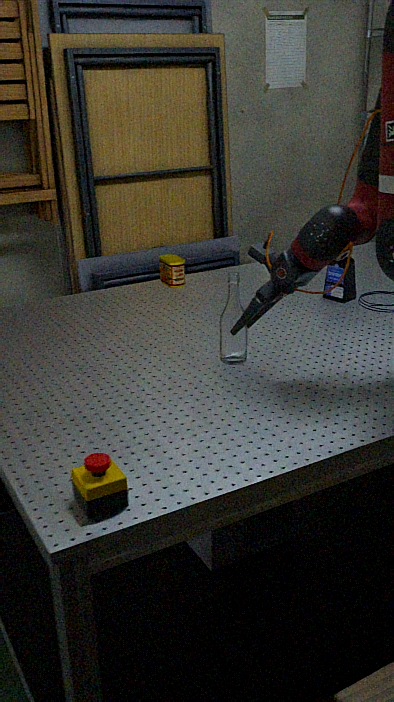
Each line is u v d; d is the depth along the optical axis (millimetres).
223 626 1721
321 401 1416
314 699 1797
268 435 1291
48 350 1696
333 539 2026
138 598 1817
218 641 1676
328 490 2258
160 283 2197
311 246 1352
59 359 1643
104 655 1643
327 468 1225
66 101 2348
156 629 1716
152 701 1521
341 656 1627
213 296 2065
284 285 1399
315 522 2103
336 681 1568
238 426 1325
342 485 2283
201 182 2680
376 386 1476
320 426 1319
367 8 3048
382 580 1863
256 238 3151
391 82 1165
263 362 1605
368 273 2259
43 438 1296
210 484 1144
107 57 2354
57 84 2320
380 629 1702
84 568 1043
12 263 2621
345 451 1234
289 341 1722
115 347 1707
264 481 1156
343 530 2064
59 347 1715
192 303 2009
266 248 1438
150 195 2587
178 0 2498
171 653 1645
